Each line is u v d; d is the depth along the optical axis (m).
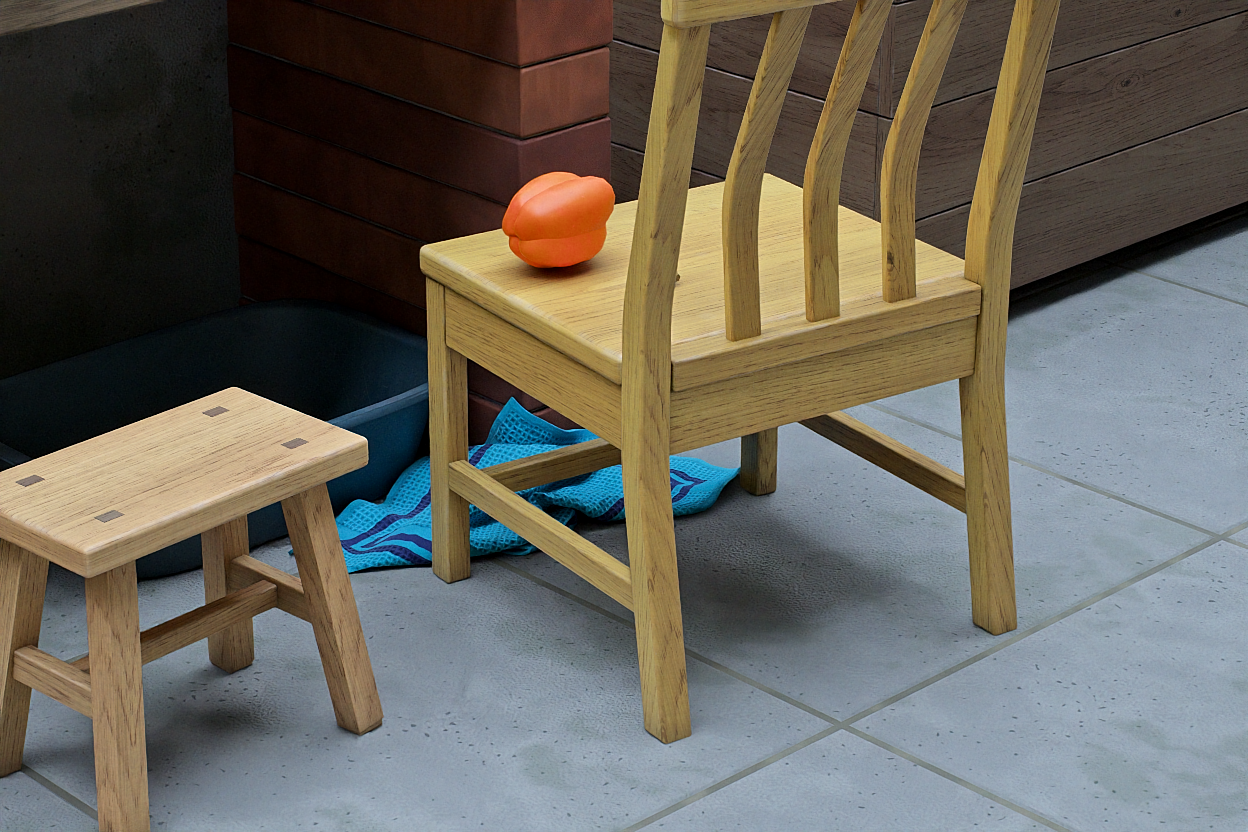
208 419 2.258
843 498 2.710
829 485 2.737
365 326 2.804
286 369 2.853
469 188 2.681
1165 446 2.825
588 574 2.339
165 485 2.145
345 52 2.765
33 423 2.686
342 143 2.801
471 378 2.759
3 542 2.166
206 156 2.984
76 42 2.835
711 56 3.034
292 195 2.886
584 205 2.355
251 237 2.952
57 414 2.704
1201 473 2.767
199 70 2.947
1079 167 3.119
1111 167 3.160
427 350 2.745
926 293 2.349
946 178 2.965
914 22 2.859
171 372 2.788
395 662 2.410
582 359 2.264
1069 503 2.703
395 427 2.663
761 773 2.247
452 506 2.516
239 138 2.926
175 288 3.005
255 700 2.349
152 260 2.974
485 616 2.487
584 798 2.211
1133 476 2.760
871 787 2.229
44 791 2.216
